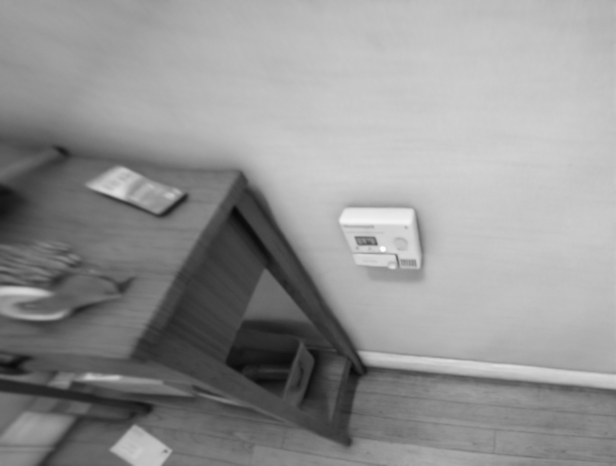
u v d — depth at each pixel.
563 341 0.838
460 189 0.441
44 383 1.037
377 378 1.133
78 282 0.298
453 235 0.532
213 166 0.432
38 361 0.416
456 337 0.893
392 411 1.084
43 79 0.373
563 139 0.351
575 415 1.056
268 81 0.326
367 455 1.027
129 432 1.075
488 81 0.305
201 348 0.412
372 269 0.645
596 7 0.253
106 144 0.427
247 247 0.481
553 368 1.009
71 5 0.311
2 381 0.792
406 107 0.337
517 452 1.016
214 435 1.063
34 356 0.390
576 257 0.541
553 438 1.029
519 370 1.033
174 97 0.356
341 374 0.946
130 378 0.821
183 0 0.287
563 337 0.818
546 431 1.039
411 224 0.470
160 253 0.350
